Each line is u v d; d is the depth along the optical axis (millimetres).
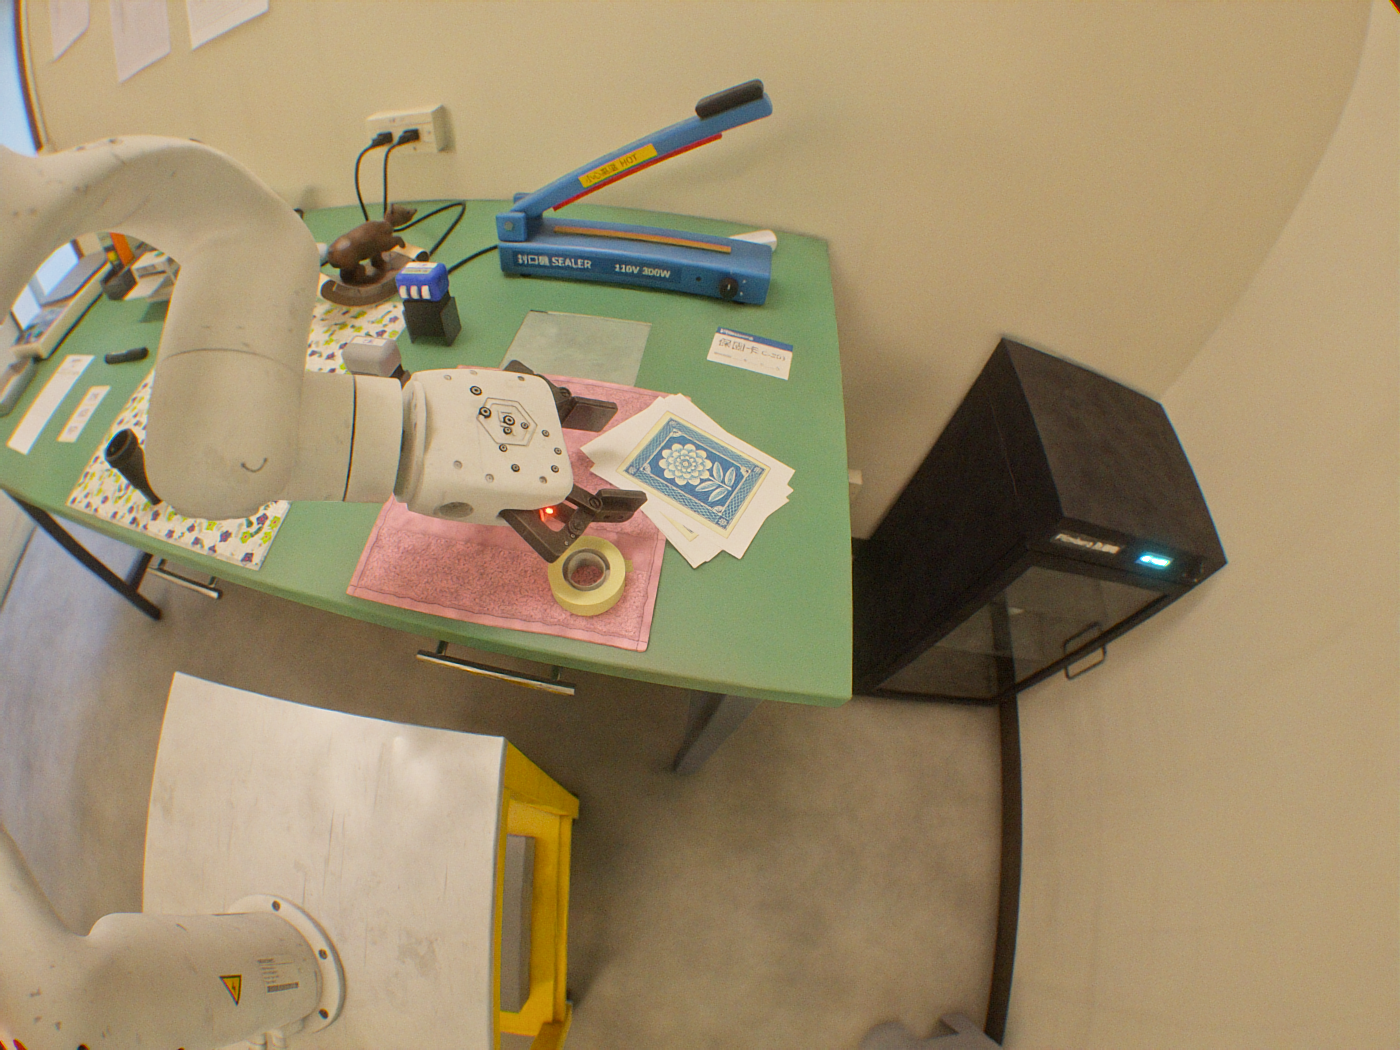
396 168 663
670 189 695
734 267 562
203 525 384
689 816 1080
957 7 386
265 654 1118
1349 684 320
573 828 1039
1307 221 351
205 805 313
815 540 447
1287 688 442
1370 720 264
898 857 1058
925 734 1218
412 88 545
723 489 458
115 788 816
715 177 671
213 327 146
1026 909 898
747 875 1022
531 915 760
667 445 473
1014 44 404
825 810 1109
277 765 349
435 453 287
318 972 258
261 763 346
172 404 139
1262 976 263
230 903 276
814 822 1093
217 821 310
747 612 408
